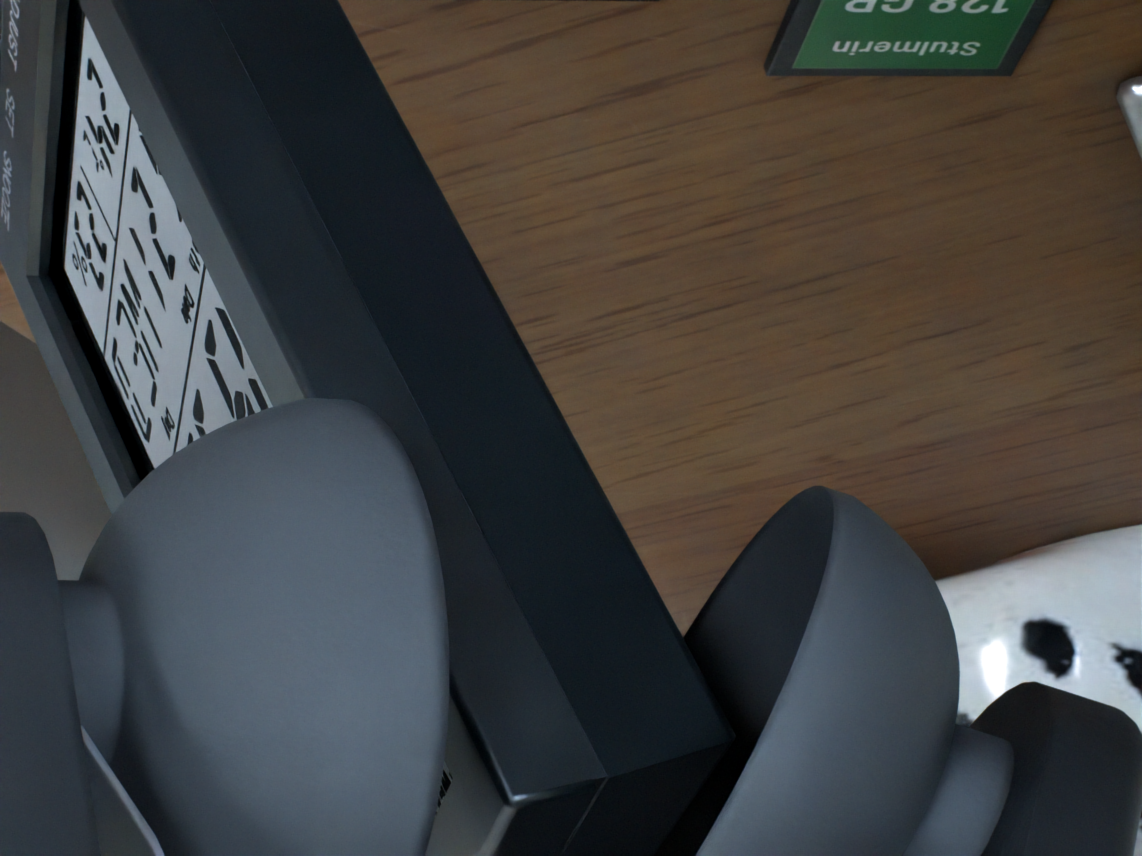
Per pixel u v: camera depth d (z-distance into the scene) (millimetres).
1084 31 304
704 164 321
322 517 159
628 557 173
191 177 185
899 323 361
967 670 408
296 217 182
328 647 155
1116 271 354
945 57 302
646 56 300
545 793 162
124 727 162
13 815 148
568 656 168
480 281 183
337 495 160
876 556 169
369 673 155
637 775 166
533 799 162
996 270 351
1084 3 299
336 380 176
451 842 175
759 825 159
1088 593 411
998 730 183
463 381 178
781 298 352
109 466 237
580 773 163
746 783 159
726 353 364
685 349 362
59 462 503
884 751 163
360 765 155
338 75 191
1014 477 407
